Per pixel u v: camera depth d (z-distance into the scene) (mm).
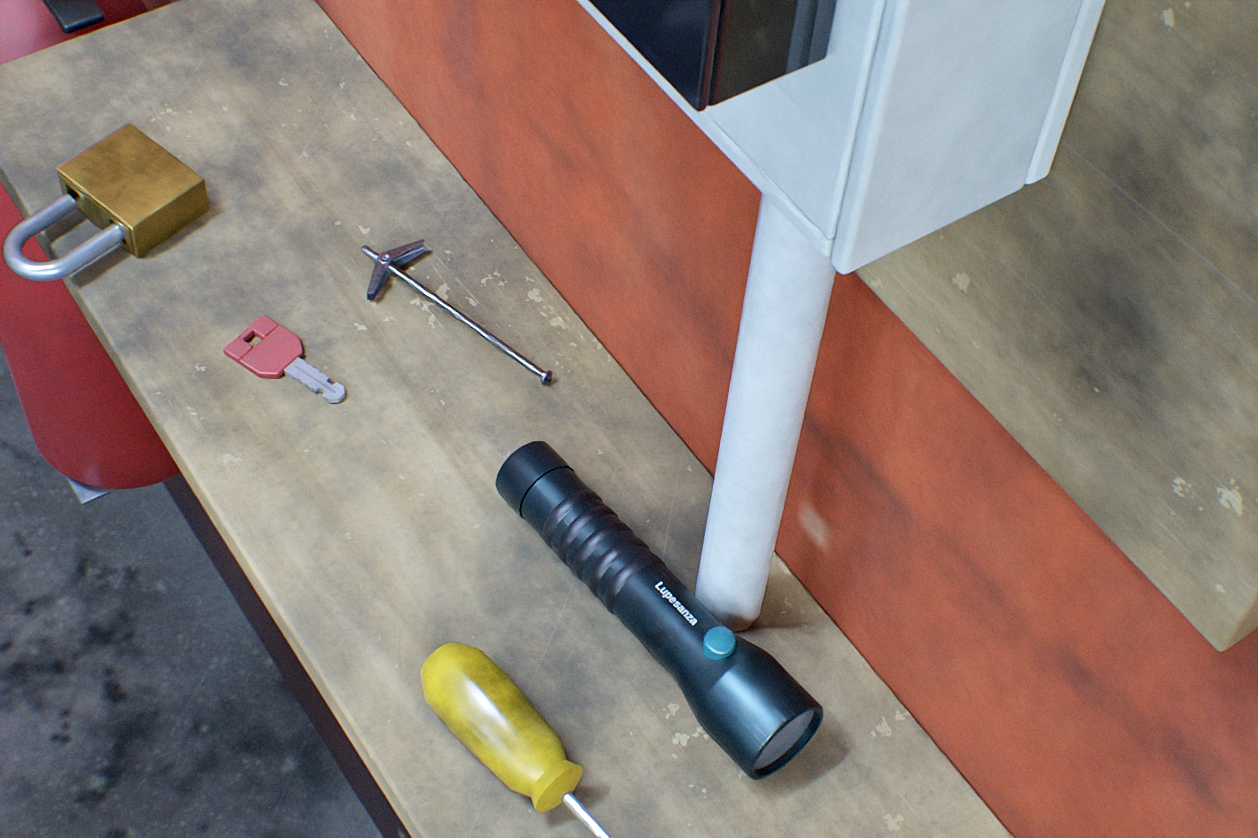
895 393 554
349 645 635
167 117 793
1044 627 537
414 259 750
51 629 1742
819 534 638
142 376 703
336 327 725
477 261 752
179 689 1712
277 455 684
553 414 705
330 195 770
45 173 767
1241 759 480
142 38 824
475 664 606
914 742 626
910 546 586
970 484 539
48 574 1780
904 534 586
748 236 591
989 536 542
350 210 765
